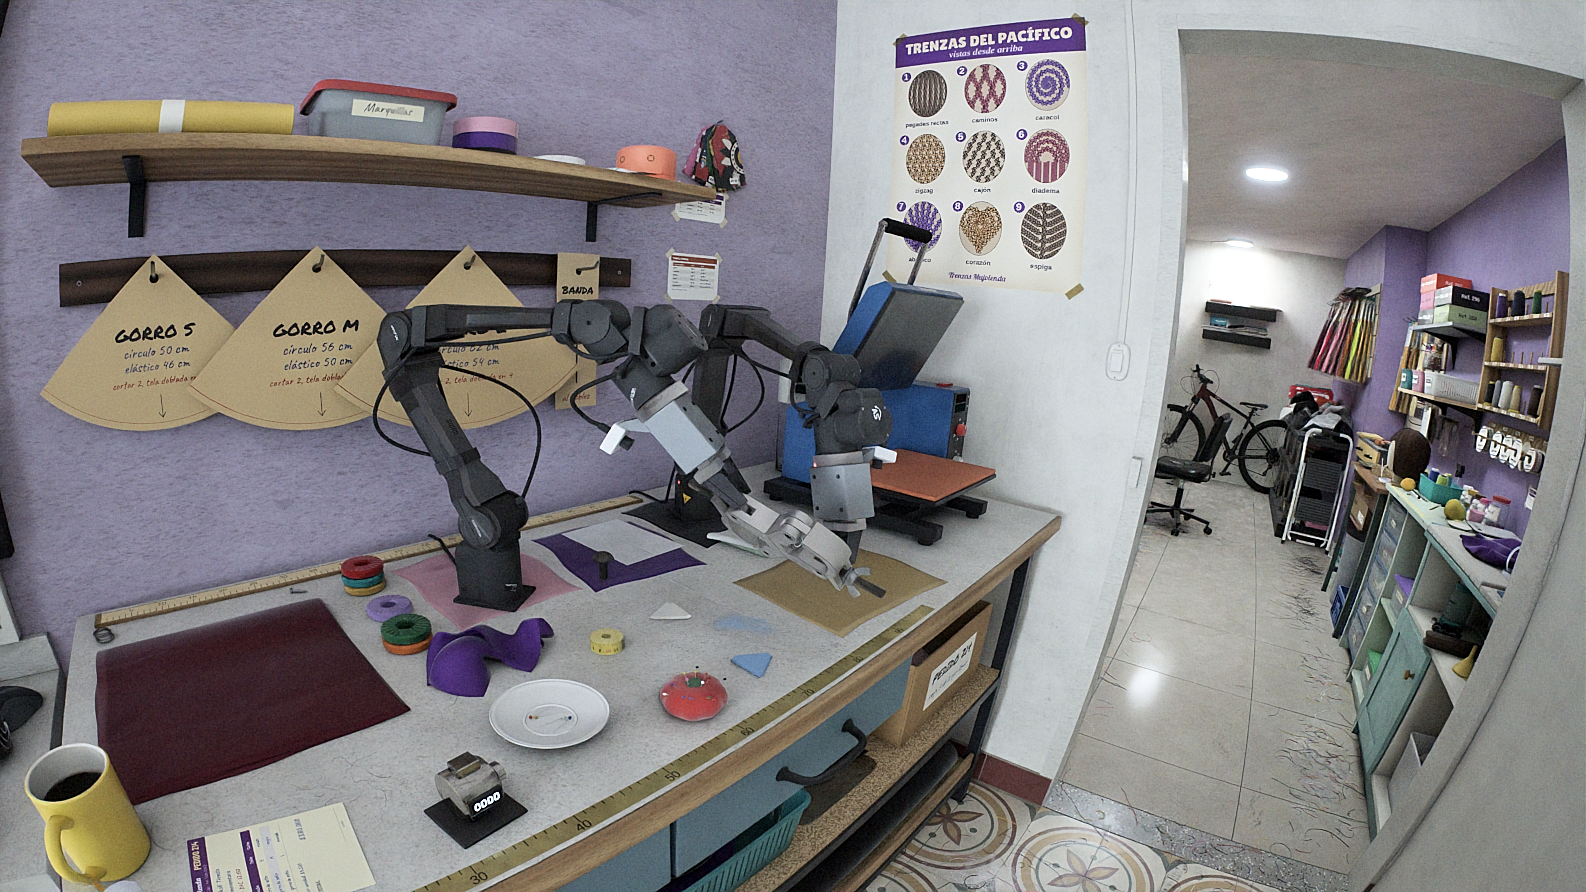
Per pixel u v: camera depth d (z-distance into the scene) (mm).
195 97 604
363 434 932
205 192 661
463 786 431
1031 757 1500
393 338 752
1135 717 1854
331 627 711
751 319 988
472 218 985
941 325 1289
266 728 503
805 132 1541
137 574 683
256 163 614
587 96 1076
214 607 710
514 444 1150
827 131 1604
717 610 869
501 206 1018
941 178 1444
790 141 1508
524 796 490
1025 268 1353
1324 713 1698
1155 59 1039
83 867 258
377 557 853
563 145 1071
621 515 1225
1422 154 1559
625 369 688
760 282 1543
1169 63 1019
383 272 882
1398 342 2764
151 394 647
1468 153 1340
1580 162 469
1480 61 559
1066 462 1365
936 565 1051
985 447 1497
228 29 600
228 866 334
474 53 894
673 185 1010
